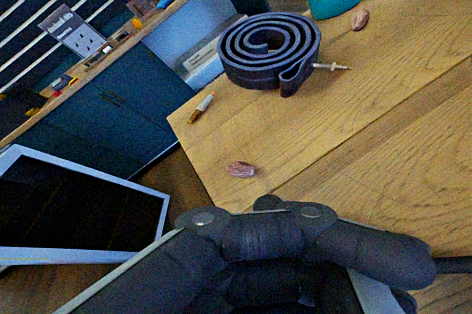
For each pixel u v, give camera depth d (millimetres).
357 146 170
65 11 1249
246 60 236
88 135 1338
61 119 1214
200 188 1357
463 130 140
